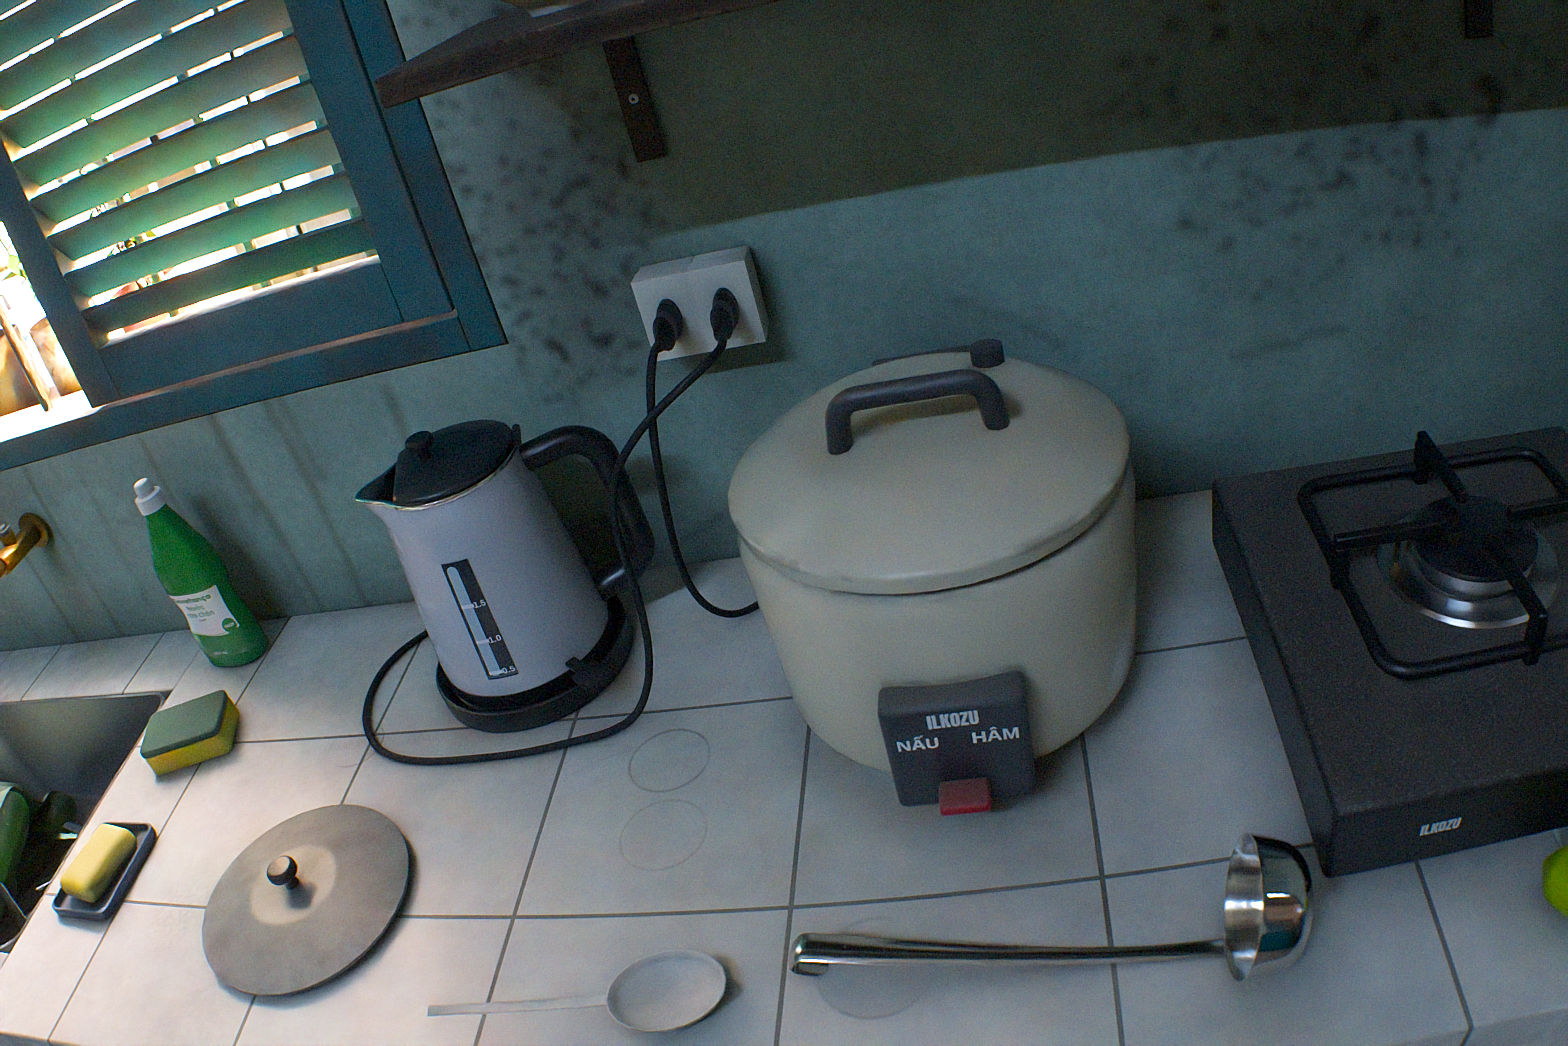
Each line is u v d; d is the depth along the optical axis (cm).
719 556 103.4
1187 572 85.3
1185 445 91.8
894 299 87.1
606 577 93.2
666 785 80.1
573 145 82.0
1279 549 72.1
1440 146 73.8
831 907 67.5
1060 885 64.4
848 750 73.0
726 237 85.4
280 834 82.3
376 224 87.0
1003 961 59.7
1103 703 70.7
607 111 80.2
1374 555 68.8
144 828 87.5
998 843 68.5
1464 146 73.4
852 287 86.8
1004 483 62.0
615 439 97.1
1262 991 54.2
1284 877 51.5
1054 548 61.3
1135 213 80.7
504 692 88.1
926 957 60.6
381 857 78.0
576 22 57.4
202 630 104.7
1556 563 62.2
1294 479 78.0
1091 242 82.5
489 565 83.1
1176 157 77.8
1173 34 72.4
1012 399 68.4
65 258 92.4
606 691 90.8
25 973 75.0
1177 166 78.1
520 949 69.9
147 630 118.5
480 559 82.7
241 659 106.6
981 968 61.0
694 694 88.0
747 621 94.3
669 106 79.7
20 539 107.3
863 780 76.0
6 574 105.5
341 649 105.5
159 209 88.5
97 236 90.6
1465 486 71.7
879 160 80.6
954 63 75.8
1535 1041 48.6
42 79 81.9
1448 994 49.8
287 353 96.4
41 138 85.9
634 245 86.4
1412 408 87.1
